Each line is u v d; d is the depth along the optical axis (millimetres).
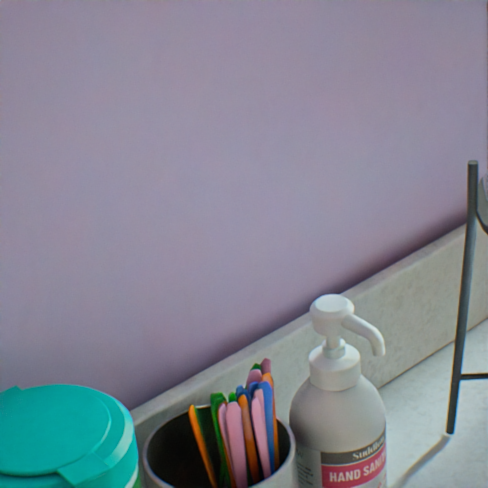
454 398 910
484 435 928
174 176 808
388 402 980
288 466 752
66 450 643
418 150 981
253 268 889
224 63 808
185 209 824
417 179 992
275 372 898
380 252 987
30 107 713
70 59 722
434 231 1031
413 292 988
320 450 801
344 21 875
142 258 811
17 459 639
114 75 748
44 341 774
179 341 859
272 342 890
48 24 703
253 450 754
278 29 832
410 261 983
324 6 856
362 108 918
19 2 685
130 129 770
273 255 899
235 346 901
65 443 649
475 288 1051
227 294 878
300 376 920
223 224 854
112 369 823
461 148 1022
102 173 765
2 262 733
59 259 763
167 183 806
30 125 716
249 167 854
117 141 766
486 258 1049
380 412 809
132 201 790
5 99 699
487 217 823
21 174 723
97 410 675
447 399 976
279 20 830
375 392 815
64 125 734
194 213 831
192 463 832
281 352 896
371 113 927
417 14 929
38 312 764
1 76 692
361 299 943
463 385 992
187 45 781
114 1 730
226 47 805
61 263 765
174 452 818
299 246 916
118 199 781
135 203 792
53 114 726
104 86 745
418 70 951
